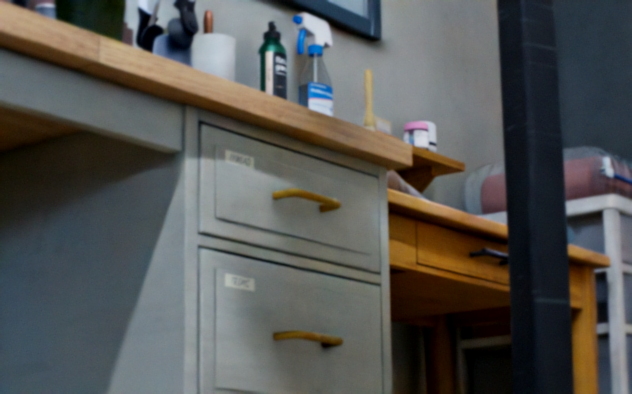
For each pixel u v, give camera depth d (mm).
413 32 3129
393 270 2303
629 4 3501
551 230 1150
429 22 3188
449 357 2901
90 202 1684
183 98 1595
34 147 1764
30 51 1429
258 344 1644
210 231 1610
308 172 1766
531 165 1155
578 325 2709
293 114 1715
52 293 1699
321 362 1731
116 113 1528
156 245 1605
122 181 1656
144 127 1560
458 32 3282
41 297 1710
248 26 2676
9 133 1720
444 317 2906
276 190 1711
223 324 1602
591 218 2925
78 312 1666
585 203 2876
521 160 1164
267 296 1669
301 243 1738
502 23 1204
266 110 1676
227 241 1634
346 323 1782
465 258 2396
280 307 1685
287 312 1694
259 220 1678
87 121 1492
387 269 1876
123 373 1604
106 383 1618
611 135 3475
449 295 2520
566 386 1128
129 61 1504
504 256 2421
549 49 1188
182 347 1556
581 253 2669
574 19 3592
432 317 2896
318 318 1739
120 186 1657
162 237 1601
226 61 2456
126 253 1632
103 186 1674
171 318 1573
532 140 1159
